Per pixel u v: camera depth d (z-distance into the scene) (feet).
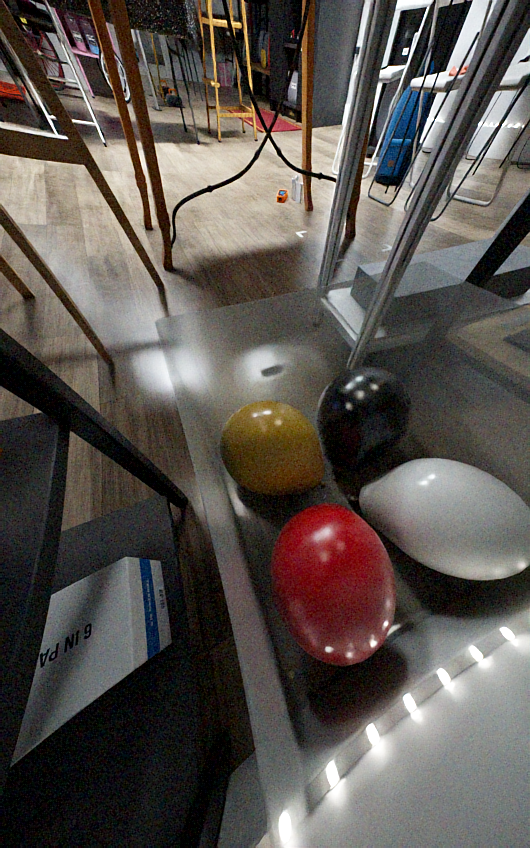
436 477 1.411
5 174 6.492
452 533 1.289
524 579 1.636
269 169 8.762
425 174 1.635
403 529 1.458
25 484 0.718
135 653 0.984
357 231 5.794
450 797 0.832
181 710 1.174
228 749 1.329
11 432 0.818
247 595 1.676
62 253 4.629
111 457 1.154
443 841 0.771
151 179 3.716
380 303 2.191
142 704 1.186
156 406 2.640
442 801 0.833
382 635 1.114
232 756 1.346
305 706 1.424
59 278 4.135
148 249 4.976
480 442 2.443
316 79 11.765
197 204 6.618
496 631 1.274
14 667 0.523
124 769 1.111
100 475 2.167
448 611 1.610
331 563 1.119
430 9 7.534
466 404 2.732
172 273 4.459
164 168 8.213
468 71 1.419
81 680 0.938
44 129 9.085
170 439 2.395
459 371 3.048
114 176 7.369
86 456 2.274
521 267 2.755
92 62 13.397
